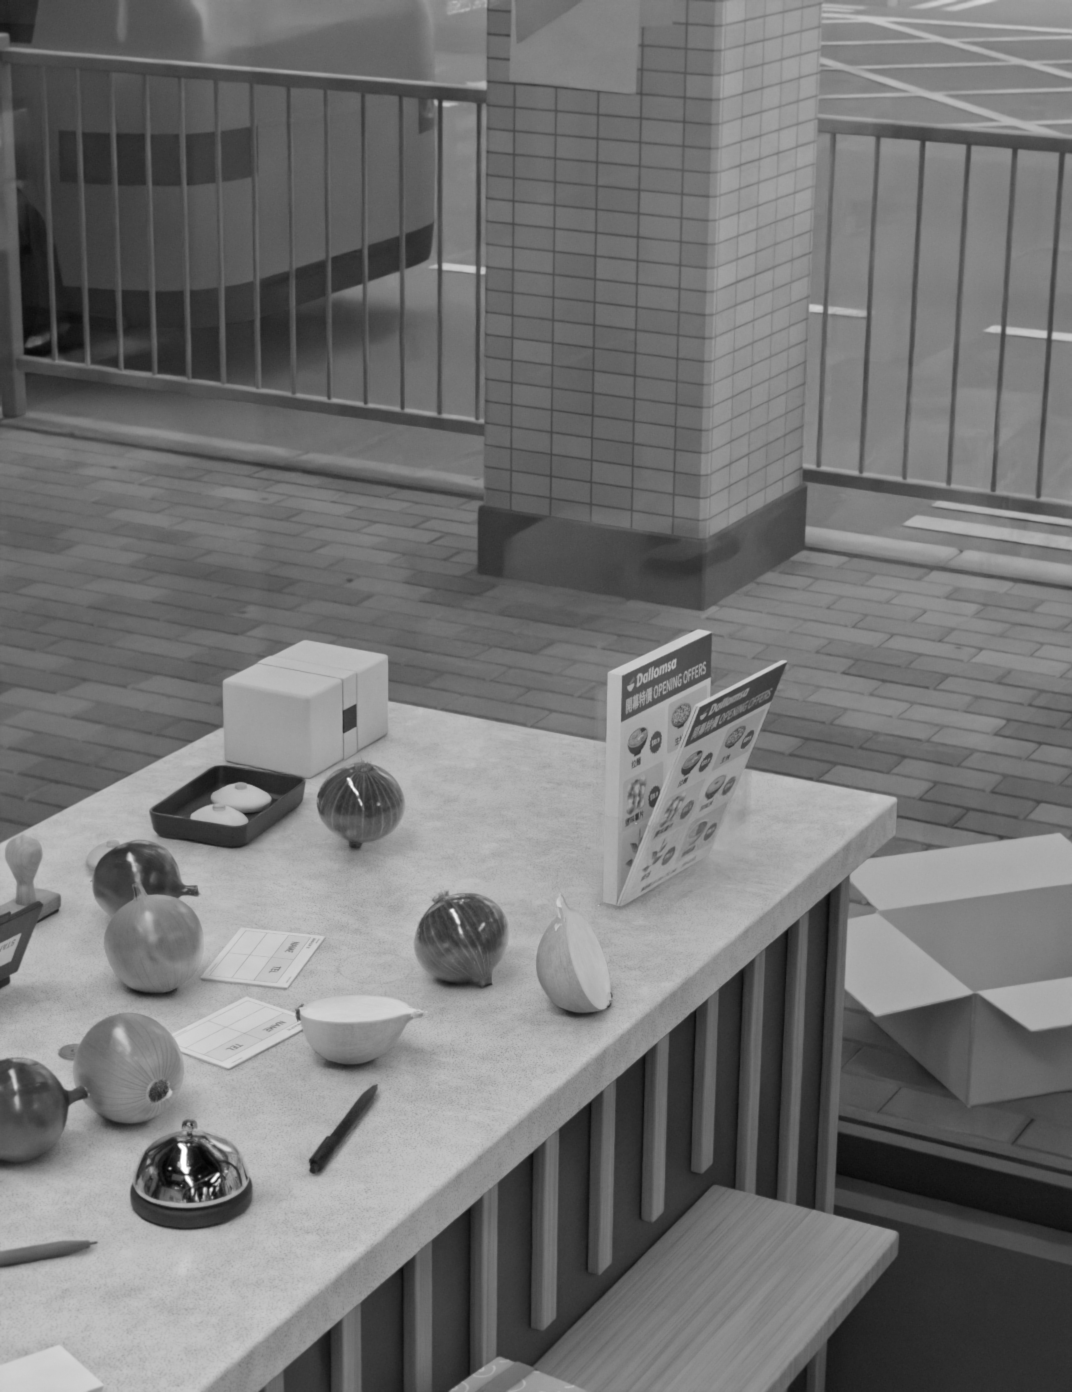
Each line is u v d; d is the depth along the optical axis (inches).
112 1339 74.63
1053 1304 116.17
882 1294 119.80
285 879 103.12
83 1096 84.12
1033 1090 167.78
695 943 98.33
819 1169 114.70
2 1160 83.50
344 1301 78.48
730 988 103.70
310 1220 80.48
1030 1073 167.32
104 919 99.64
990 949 178.71
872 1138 120.84
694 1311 96.97
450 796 110.91
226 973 95.39
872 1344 120.72
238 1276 77.63
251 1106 86.81
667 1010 94.85
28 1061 83.03
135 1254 78.64
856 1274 99.34
